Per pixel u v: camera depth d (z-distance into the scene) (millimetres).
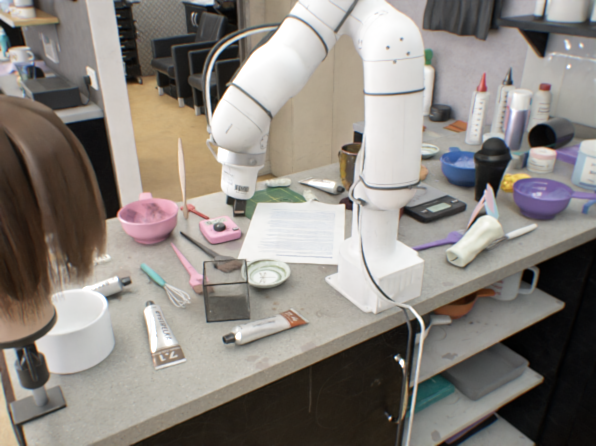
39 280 604
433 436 1390
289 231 1215
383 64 705
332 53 3461
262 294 1006
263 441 928
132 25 6236
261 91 767
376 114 738
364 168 841
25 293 595
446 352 1279
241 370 828
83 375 824
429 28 2084
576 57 1709
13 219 555
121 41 6541
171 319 943
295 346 875
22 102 588
